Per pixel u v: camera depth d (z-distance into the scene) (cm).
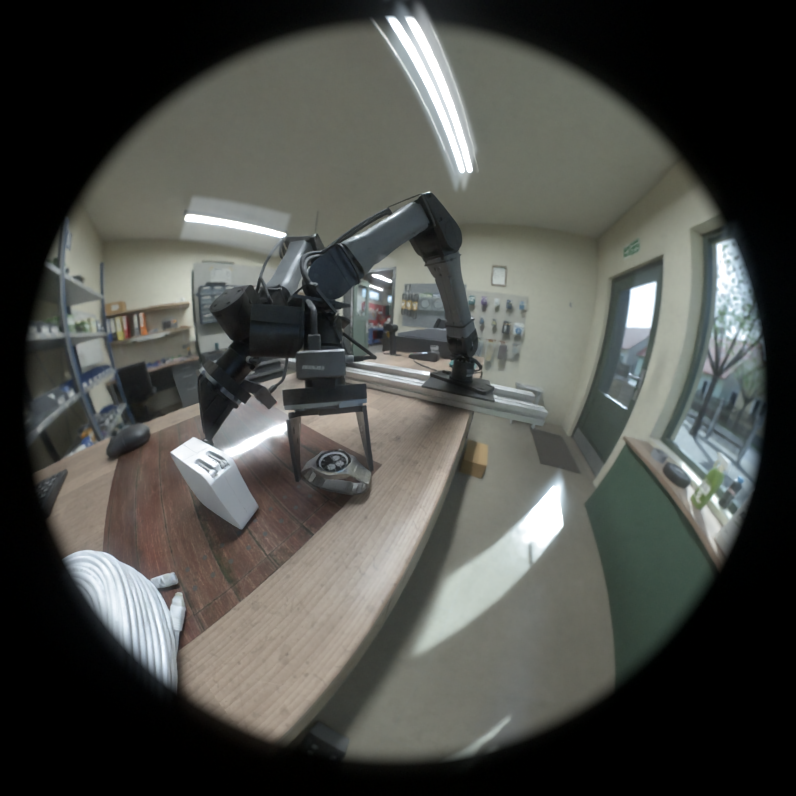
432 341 111.5
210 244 173.6
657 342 56.4
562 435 188.5
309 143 65.8
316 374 14.2
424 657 30.4
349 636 6.7
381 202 165.0
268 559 11.0
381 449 29.3
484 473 138.2
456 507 108.3
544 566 59.7
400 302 285.0
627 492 53.4
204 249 168.8
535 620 35.2
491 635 35.0
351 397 20.9
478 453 141.5
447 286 34.5
